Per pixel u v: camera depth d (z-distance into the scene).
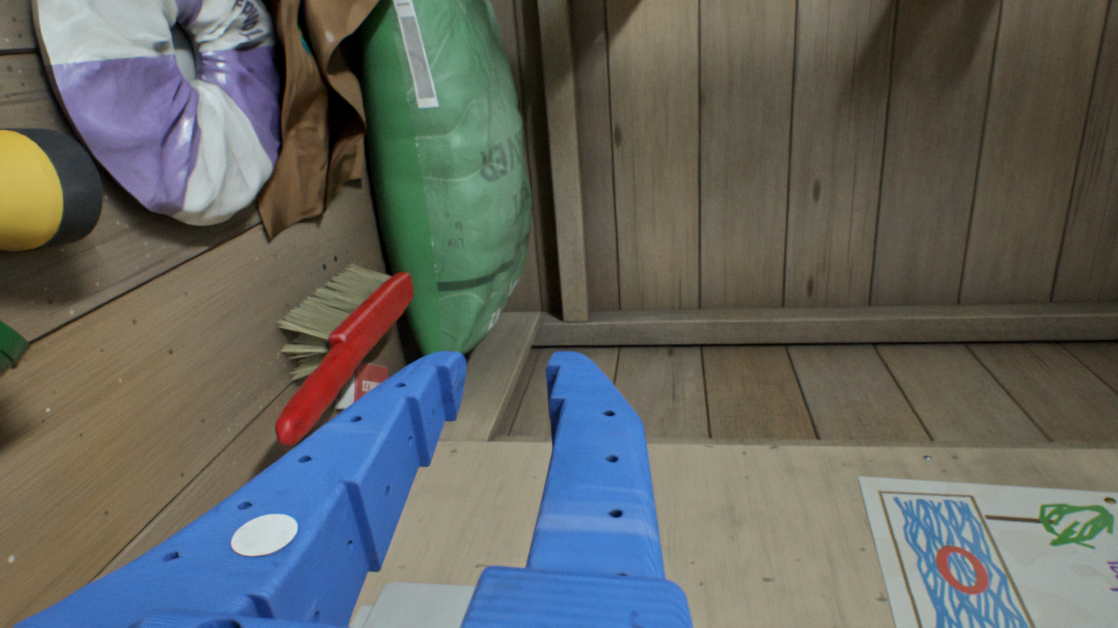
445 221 0.717
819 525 0.571
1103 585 0.488
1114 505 0.561
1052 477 0.600
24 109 0.344
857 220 0.976
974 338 0.968
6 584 0.330
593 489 0.086
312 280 0.623
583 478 0.088
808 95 0.923
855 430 0.807
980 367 0.916
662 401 0.906
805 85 0.919
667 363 1.003
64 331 0.366
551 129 0.946
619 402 0.102
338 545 0.088
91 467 0.381
